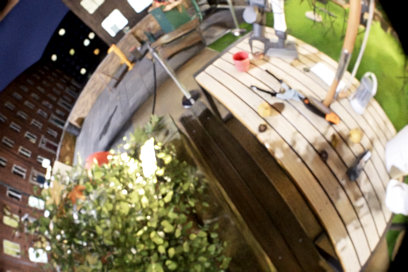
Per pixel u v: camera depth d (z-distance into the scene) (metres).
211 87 0.793
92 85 4.674
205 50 2.248
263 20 0.351
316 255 0.375
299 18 1.459
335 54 0.941
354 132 0.264
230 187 0.821
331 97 0.352
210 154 0.972
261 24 0.370
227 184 0.838
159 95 2.349
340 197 0.276
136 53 3.536
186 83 2.104
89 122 4.515
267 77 0.630
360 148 0.257
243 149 0.868
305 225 0.757
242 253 0.476
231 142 0.927
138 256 0.302
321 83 0.450
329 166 0.348
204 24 2.816
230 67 0.782
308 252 0.417
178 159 0.832
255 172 0.778
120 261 0.204
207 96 1.084
